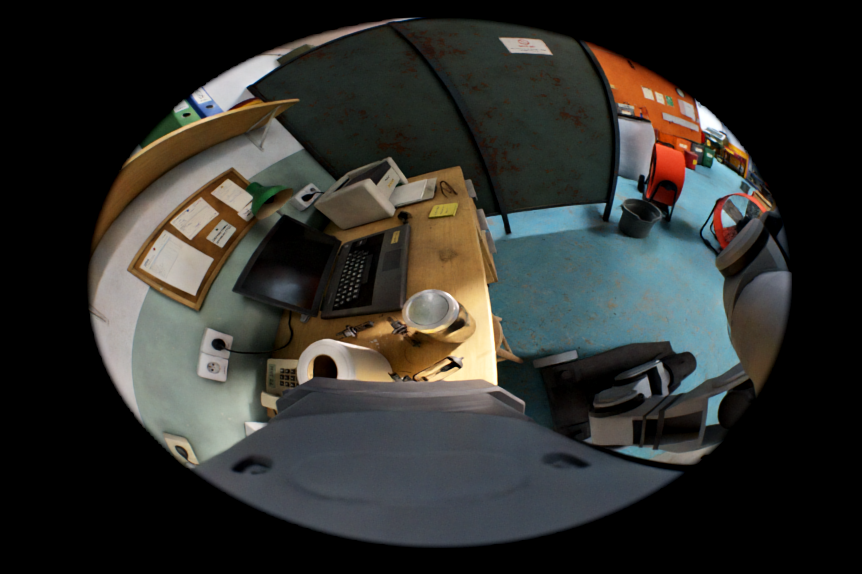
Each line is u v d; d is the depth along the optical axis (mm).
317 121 568
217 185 348
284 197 452
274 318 569
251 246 523
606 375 607
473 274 440
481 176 996
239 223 464
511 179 1001
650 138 720
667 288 796
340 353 305
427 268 493
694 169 1024
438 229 568
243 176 445
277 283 424
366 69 290
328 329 484
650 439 118
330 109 511
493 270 1045
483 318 375
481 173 976
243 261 492
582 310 963
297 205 705
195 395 195
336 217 682
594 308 941
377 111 575
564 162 828
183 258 281
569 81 281
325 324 498
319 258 556
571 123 563
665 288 802
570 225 1307
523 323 1044
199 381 236
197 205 298
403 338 403
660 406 163
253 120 284
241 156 400
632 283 918
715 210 490
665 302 765
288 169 649
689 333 591
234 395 315
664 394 337
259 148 461
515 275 1231
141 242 135
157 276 197
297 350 478
